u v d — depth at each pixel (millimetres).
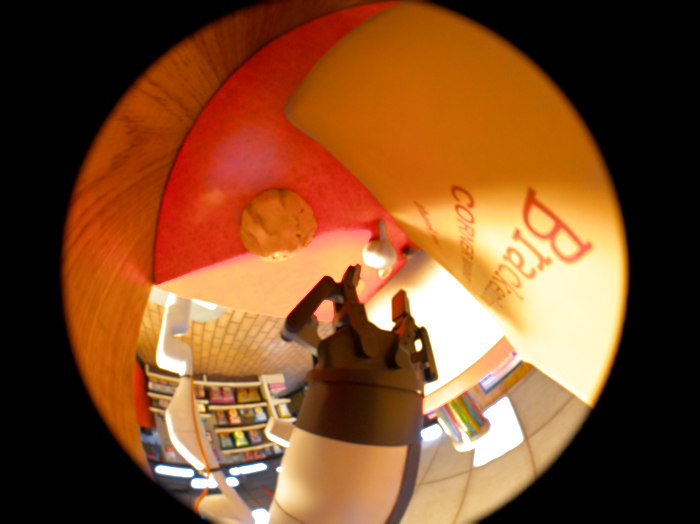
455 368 228
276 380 2176
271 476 1392
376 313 380
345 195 186
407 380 66
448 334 260
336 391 63
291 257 200
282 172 137
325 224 203
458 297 268
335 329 130
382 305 376
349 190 184
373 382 63
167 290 138
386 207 201
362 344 94
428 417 1852
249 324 1180
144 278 88
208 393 1439
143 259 79
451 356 242
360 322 109
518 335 91
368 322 112
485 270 87
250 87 61
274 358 1810
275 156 122
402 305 162
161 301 388
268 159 121
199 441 98
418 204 104
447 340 258
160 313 654
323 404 60
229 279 186
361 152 93
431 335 282
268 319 1246
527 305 52
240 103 69
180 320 295
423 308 310
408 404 57
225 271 176
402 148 55
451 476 420
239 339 1250
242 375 1835
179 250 124
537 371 814
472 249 84
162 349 195
